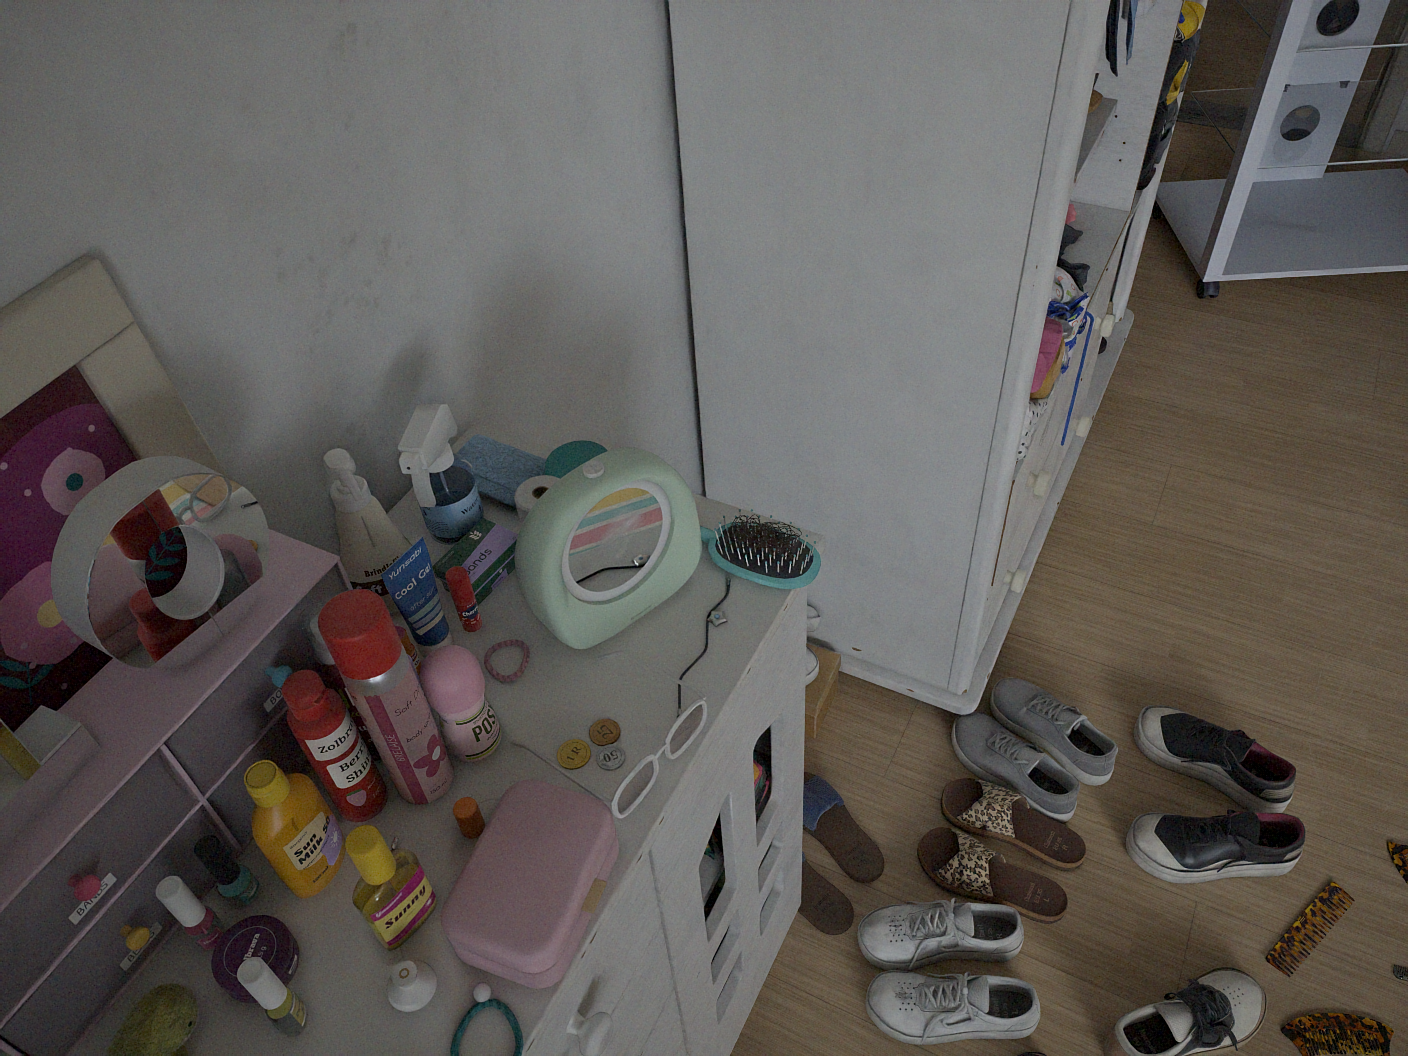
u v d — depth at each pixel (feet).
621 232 4.473
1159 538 7.198
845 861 5.716
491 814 2.755
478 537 3.271
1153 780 5.994
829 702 6.393
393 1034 2.398
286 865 2.503
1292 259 8.831
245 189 2.736
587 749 2.863
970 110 3.870
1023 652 6.633
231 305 2.804
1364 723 6.161
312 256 3.002
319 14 2.779
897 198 4.238
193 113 2.540
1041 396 5.132
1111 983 5.266
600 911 2.564
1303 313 8.748
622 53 4.084
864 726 6.338
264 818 2.424
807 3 3.885
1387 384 8.107
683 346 5.341
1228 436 7.825
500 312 3.877
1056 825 5.763
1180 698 6.344
